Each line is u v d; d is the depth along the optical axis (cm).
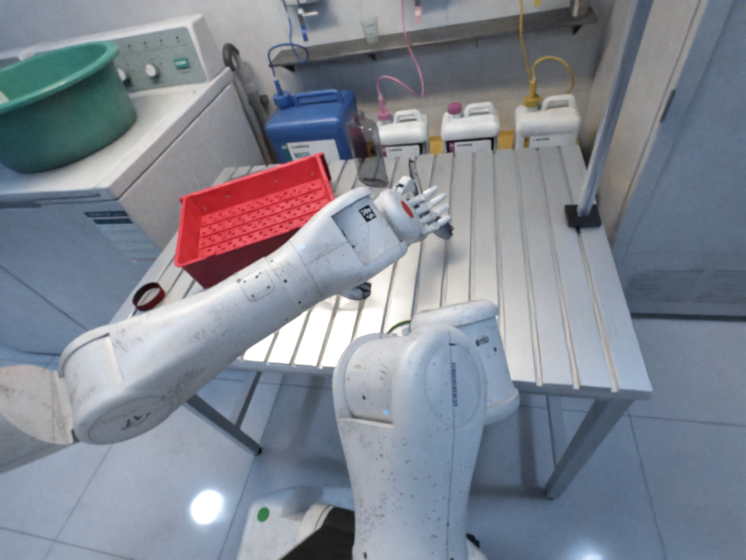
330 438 133.3
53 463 146.2
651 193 101.4
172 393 38.0
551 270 70.0
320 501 91.1
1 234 109.9
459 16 130.4
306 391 147.0
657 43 88.6
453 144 128.5
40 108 87.9
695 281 122.2
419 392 23.4
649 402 122.3
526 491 112.4
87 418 33.3
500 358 31.0
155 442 144.3
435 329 25.8
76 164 98.7
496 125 121.5
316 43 144.7
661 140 90.6
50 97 88.0
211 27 147.5
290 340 70.2
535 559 101.9
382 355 27.2
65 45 126.3
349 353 30.5
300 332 71.2
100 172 92.8
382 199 48.8
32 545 127.6
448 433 24.1
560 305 64.9
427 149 135.3
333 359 65.8
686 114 85.4
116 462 141.8
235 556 114.9
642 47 96.6
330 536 70.7
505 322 64.5
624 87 57.1
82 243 106.4
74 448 148.9
